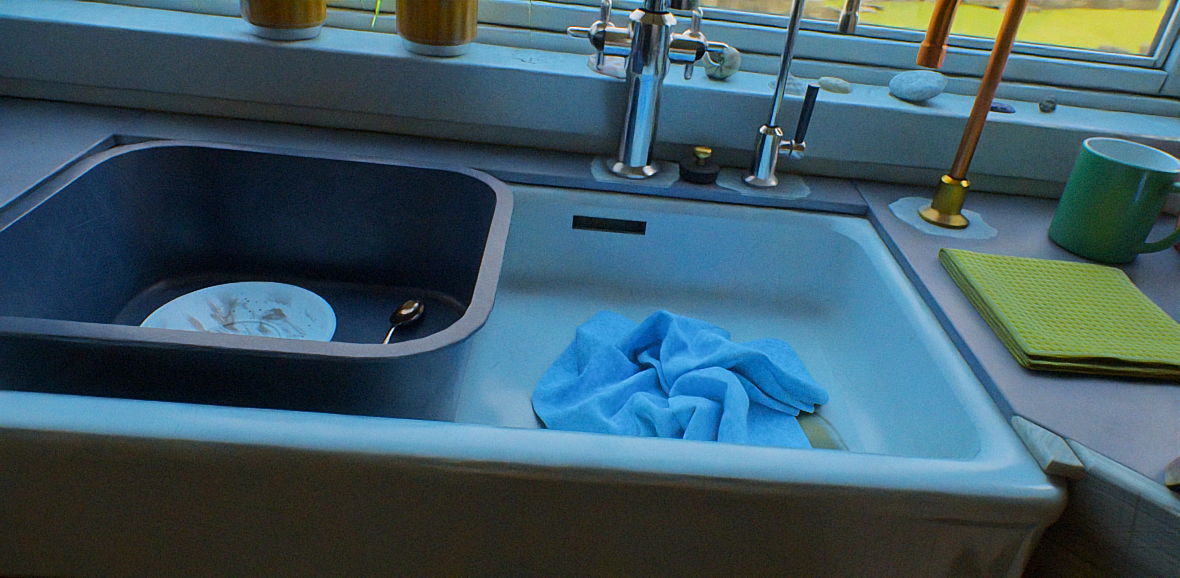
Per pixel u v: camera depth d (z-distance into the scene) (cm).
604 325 74.0
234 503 46.1
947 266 68.9
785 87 77.0
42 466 44.4
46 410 44.1
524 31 85.9
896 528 48.2
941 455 57.7
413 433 45.8
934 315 64.5
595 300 79.9
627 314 78.4
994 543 49.0
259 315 69.7
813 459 47.7
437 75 79.2
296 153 72.0
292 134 79.2
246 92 79.7
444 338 49.8
